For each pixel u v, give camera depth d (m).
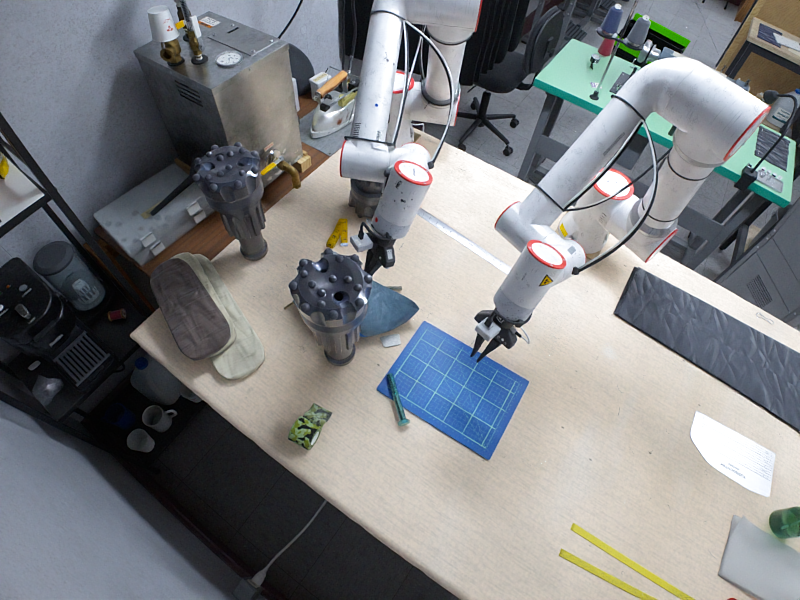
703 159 0.782
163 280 1.095
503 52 1.796
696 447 0.998
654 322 1.166
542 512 0.910
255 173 0.951
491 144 2.859
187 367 1.035
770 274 1.569
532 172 2.658
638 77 0.787
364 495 0.910
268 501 1.672
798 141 2.770
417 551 0.859
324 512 1.666
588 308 1.189
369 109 0.915
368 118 0.915
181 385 1.683
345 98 1.474
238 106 1.056
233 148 0.980
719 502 0.930
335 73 1.869
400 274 1.212
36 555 0.572
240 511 1.645
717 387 1.084
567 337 1.138
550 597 0.823
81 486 0.997
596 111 1.920
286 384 1.029
